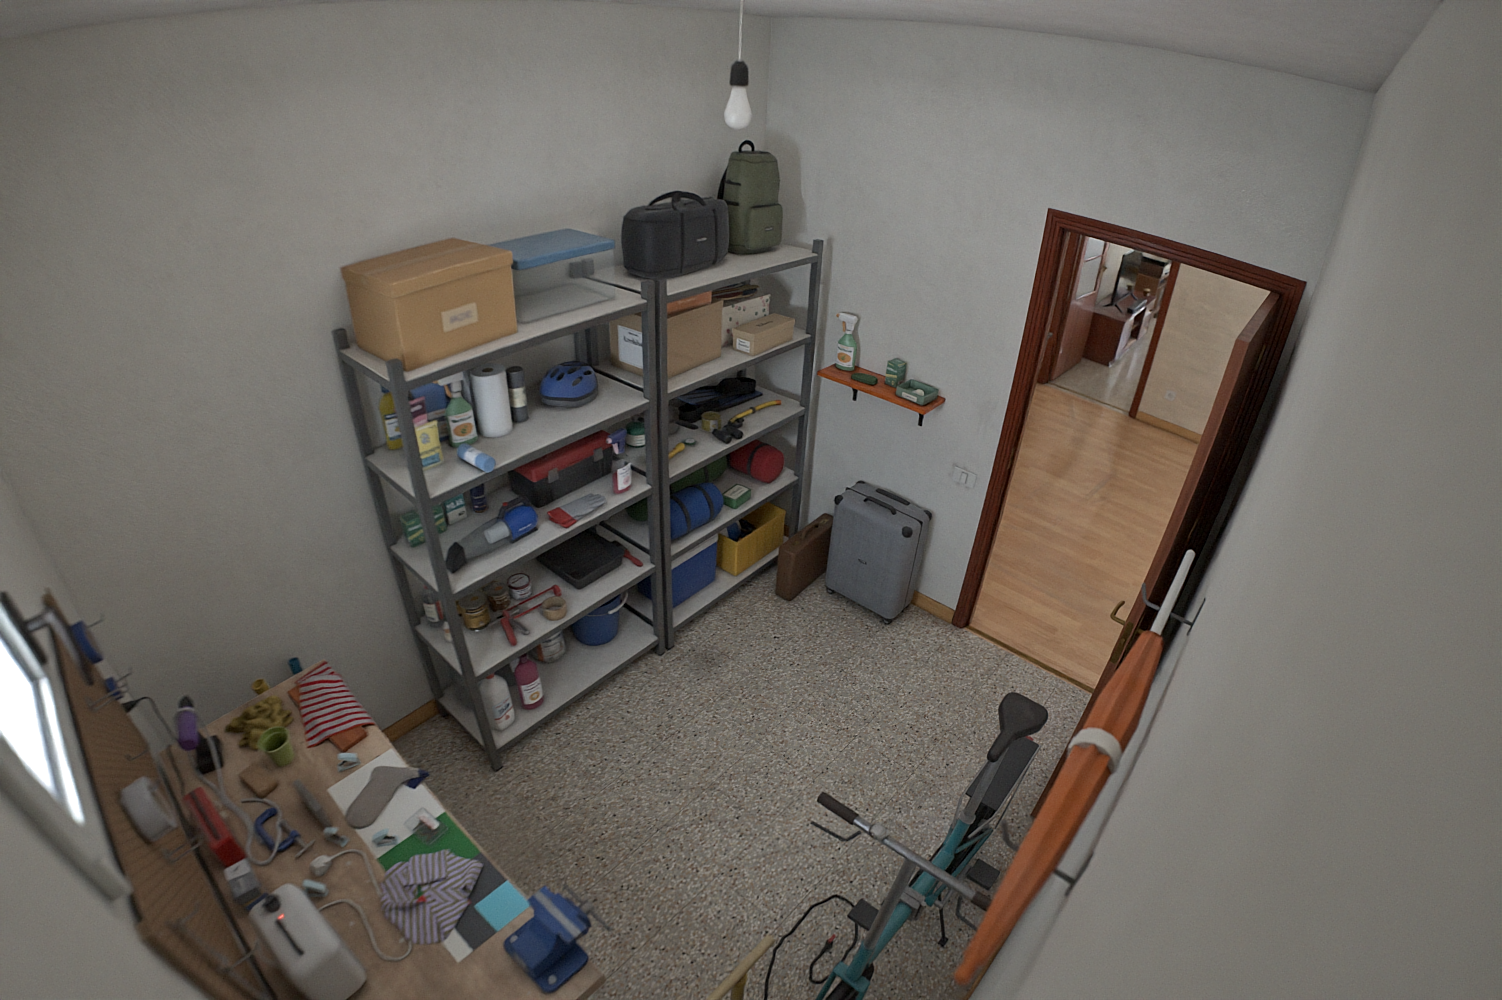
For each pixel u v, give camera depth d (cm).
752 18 283.3
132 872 87.7
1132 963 35.7
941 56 254.0
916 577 370.3
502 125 224.1
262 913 125.5
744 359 309.6
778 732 314.7
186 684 211.4
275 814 167.7
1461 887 10.7
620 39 241.7
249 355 192.0
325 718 194.0
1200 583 224.6
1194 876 33.8
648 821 274.5
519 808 274.7
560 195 255.2
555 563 310.3
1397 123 81.4
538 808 275.5
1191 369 553.0
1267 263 212.1
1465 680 14.6
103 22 123.3
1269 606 54.8
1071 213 250.4
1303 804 23.1
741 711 323.8
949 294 300.7
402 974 139.1
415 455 203.7
